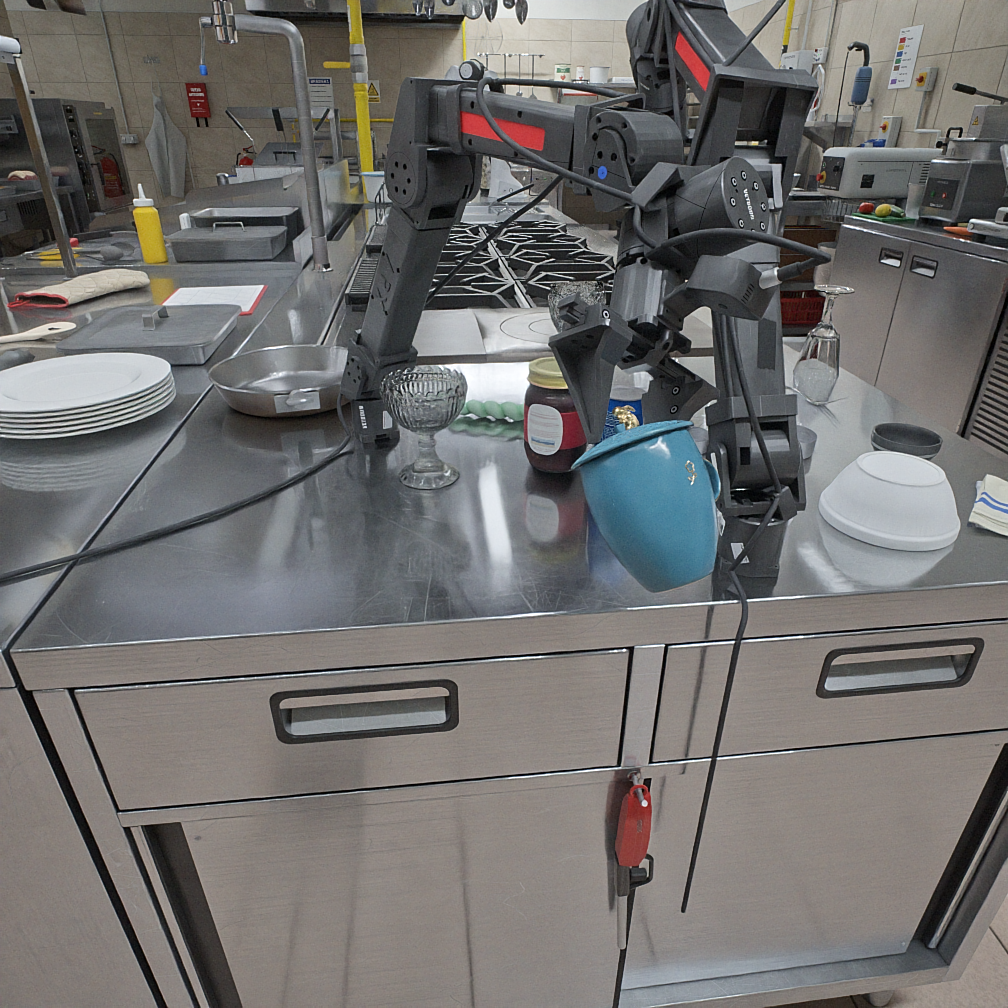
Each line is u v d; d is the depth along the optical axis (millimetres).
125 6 6198
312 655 612
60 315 1589
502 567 687
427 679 640
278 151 3718
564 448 845
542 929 853
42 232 5367
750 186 510
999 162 2925
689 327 1477
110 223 2518
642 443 471
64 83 6404
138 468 881
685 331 1448
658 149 539
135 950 784
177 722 630
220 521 764
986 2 3397
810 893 924
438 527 755
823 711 722
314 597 642
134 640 587
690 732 714
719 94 600
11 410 897
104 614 618
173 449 933
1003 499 795
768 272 474
